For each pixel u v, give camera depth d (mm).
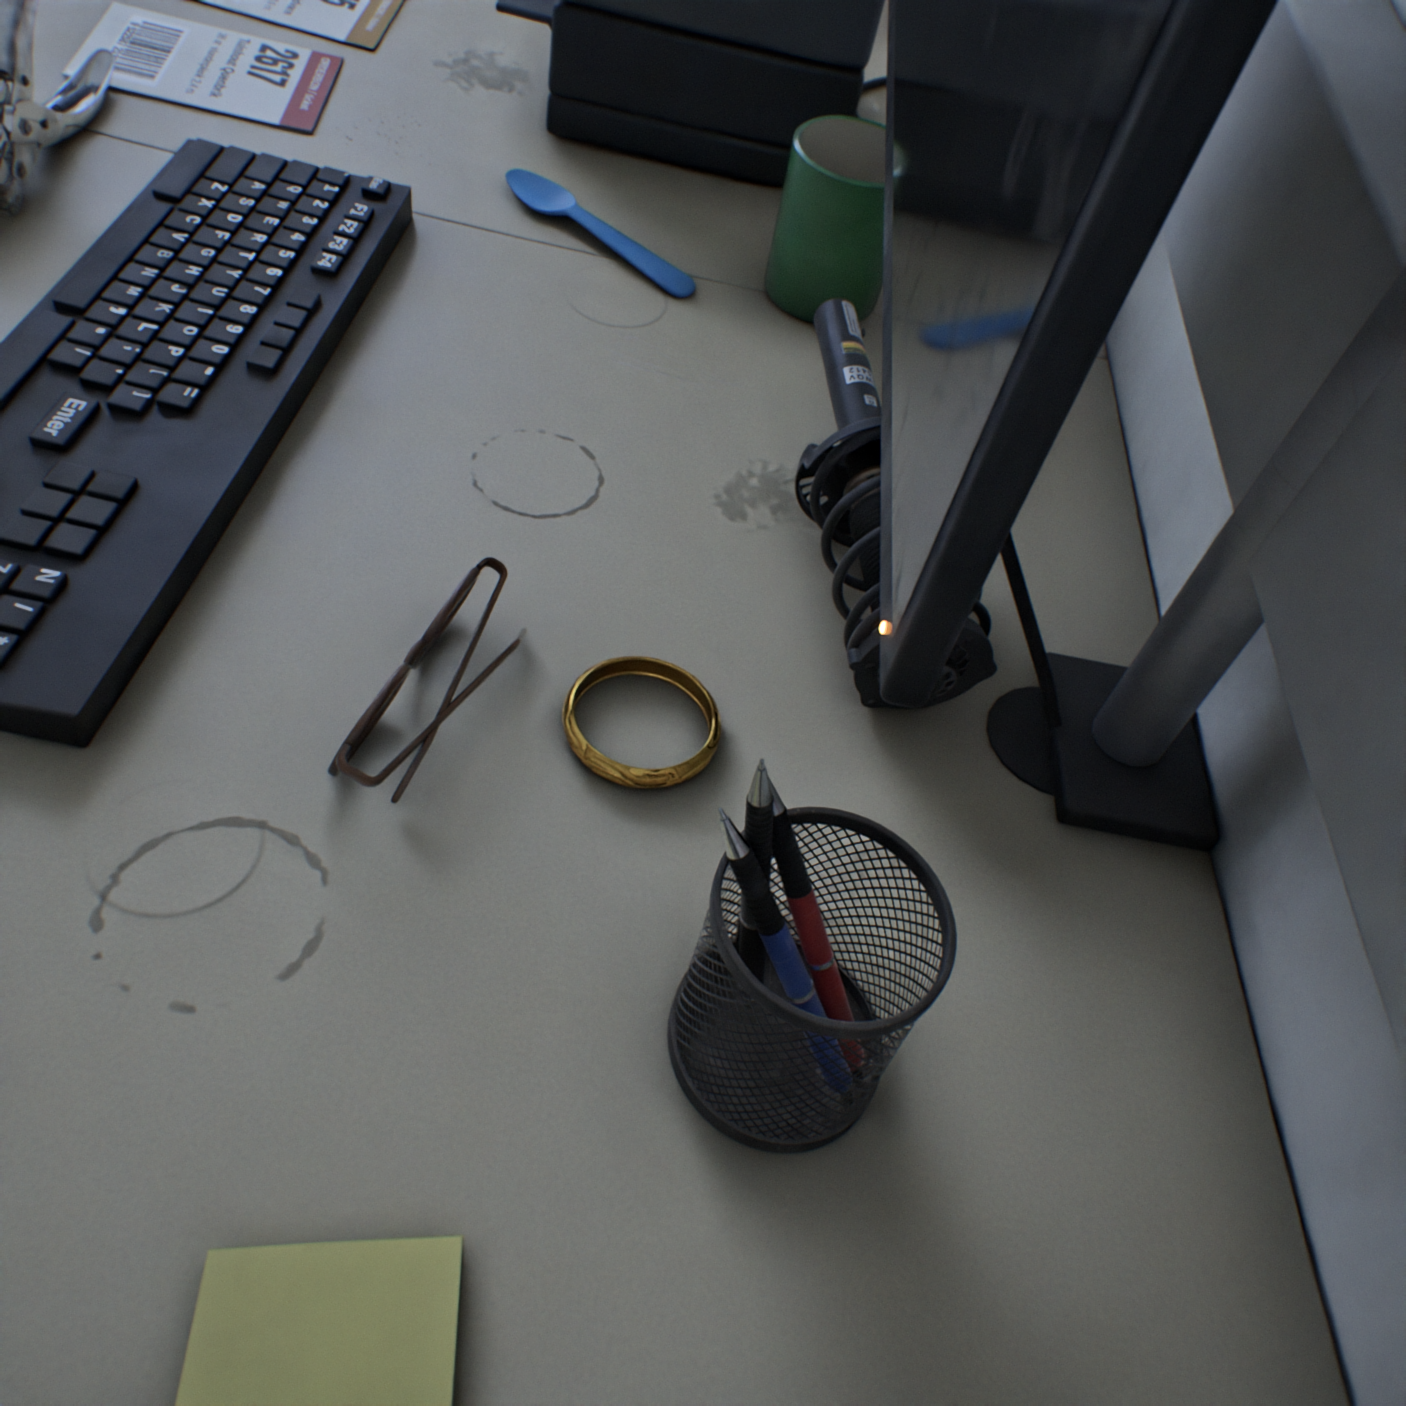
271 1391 380
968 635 563
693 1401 404
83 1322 393
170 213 740
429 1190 429
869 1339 423
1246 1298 455
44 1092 432
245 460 614
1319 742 428
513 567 625
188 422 626
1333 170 503
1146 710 566
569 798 540
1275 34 584
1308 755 433
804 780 568
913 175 501
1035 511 724
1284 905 523
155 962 465
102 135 805
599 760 543
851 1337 423
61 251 724
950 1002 507
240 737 534
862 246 768
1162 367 757
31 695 508
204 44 892
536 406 711
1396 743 390
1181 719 566
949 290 388
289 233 736
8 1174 416
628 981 489
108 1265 403
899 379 443
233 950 473
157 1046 446
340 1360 387
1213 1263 460
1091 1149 478
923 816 566
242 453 615
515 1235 425
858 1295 431
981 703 618
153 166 794
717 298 813
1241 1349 444
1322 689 432
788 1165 454
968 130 409
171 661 554
